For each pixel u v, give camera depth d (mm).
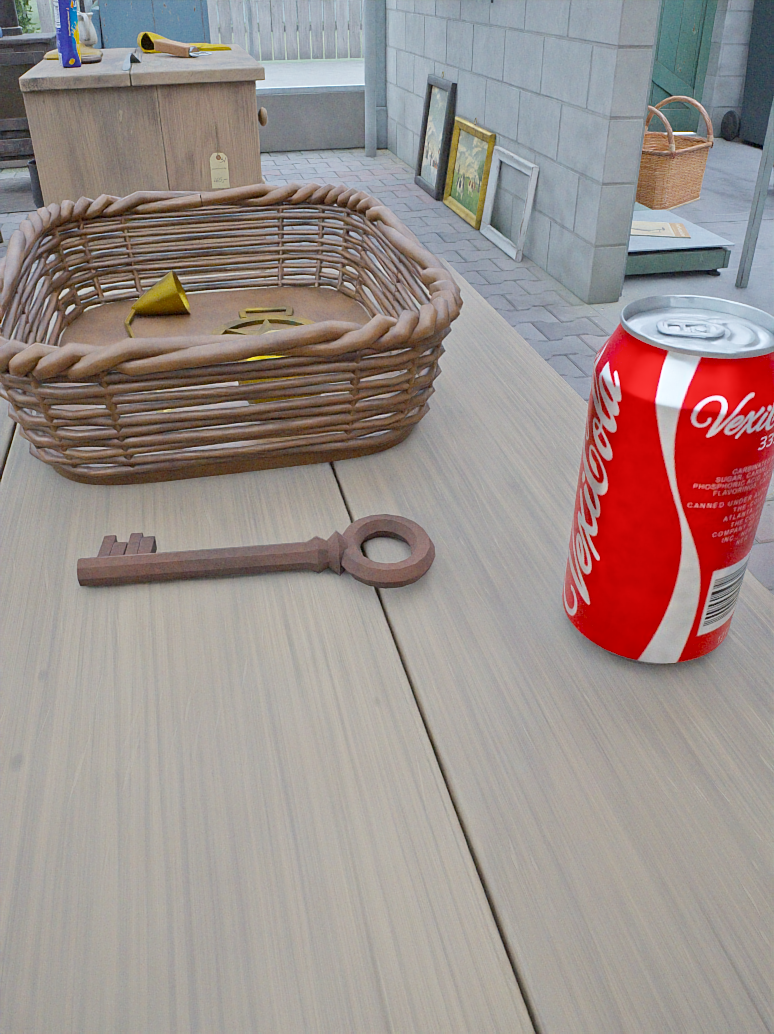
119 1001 205
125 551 352
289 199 613
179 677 301
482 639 318
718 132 5846
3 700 291
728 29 5478
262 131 5224
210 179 1654
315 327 370
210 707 289
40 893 230
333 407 402
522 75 3179
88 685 298
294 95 5155
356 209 592
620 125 2606
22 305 475
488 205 3604
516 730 280
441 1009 204
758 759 269
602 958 215
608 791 259
